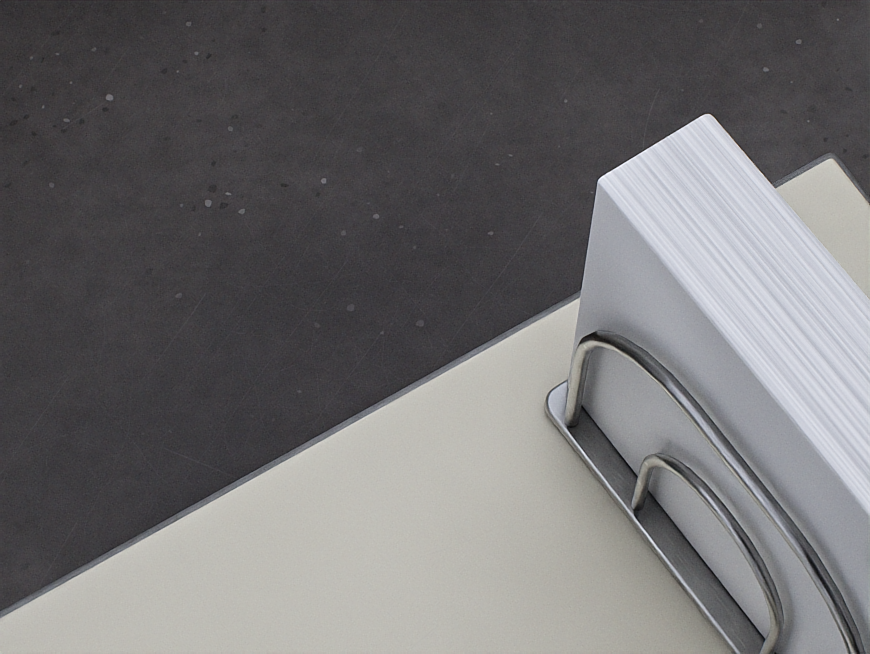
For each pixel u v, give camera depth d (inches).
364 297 61.50
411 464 27.83
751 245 23.49
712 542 26.53
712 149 23.98
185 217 62.47
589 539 27.44
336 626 26.91
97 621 26.88
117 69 64.52
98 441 59.53
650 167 23.87
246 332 60.98
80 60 64.63
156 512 58.70
